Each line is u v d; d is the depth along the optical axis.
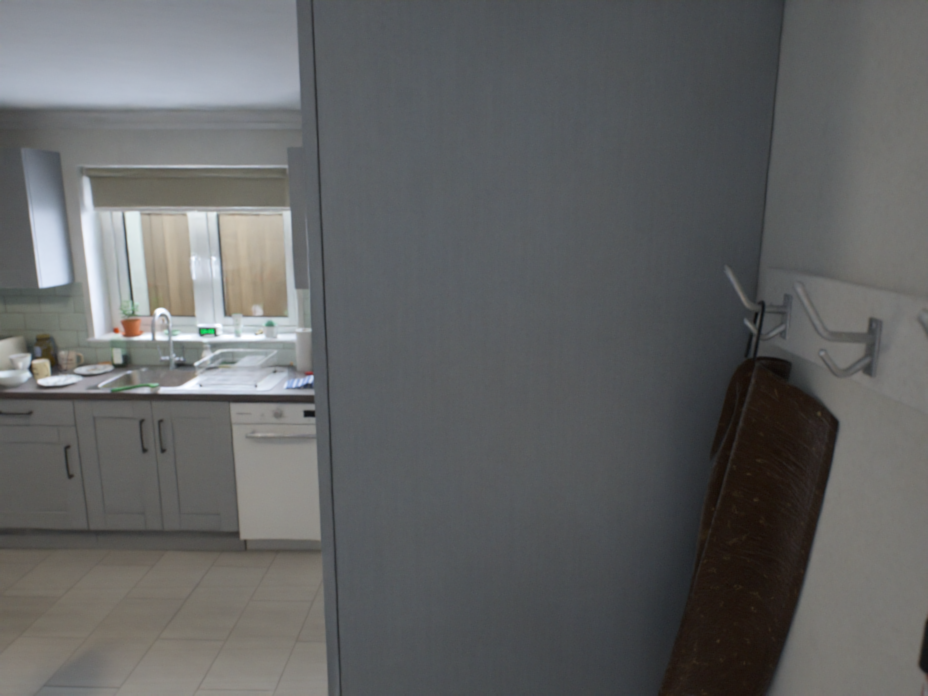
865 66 0.648
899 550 0.591
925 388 0.531
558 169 0.867
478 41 0.837
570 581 0.989
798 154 0.784
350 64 0.847
